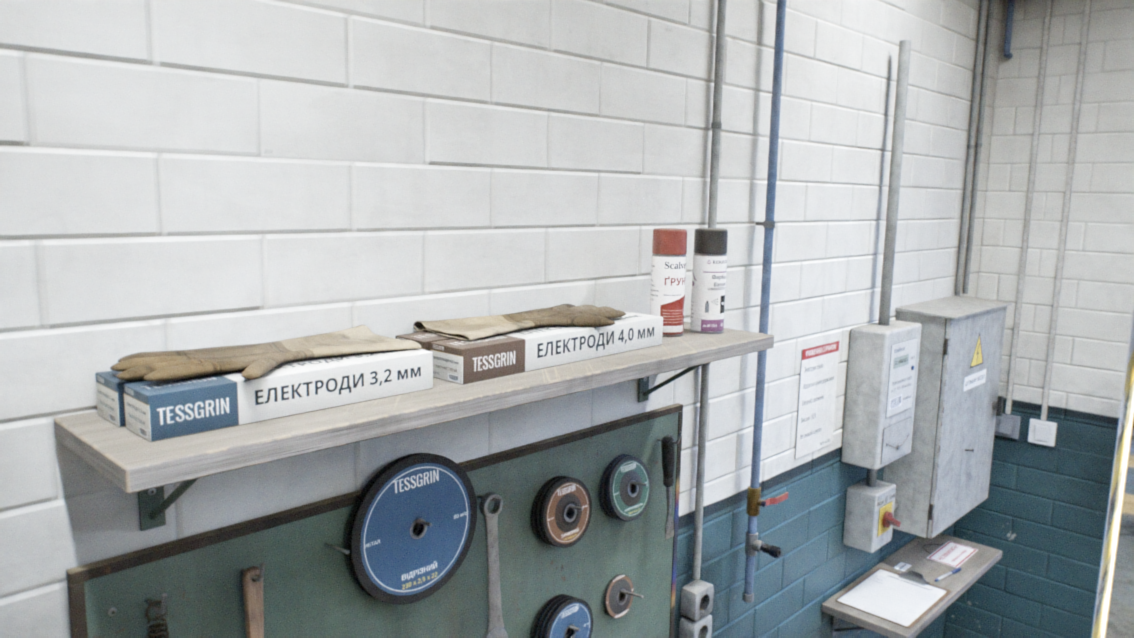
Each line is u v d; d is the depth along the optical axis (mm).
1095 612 2953
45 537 951
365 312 1221
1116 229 2788
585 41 1480
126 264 978
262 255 1101
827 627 2517
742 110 1858
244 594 1076
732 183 1864
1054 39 2862
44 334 925
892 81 2394
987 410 2832
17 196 891
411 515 1256
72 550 974
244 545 1096
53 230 919
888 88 2376
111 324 977
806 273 2157
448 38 1268
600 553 1637
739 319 1956
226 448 844
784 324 2108
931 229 2725
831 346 2301
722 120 1808
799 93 2028
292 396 965
